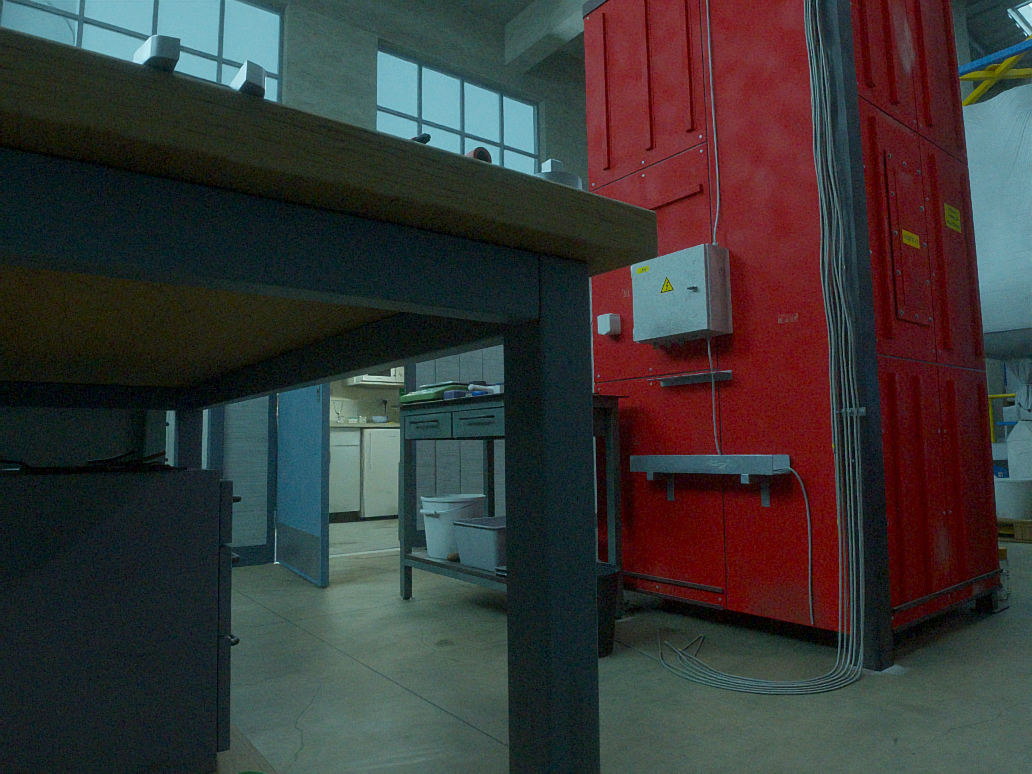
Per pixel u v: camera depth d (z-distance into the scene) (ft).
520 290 1.269
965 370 8.217
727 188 7.888
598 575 6.861
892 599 6.592
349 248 1.067
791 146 7.250
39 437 4.420
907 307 7.266
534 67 29.036
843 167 6.768
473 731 5.142
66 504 2.486
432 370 15.571
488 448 10.789
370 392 22.878
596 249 1.299
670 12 8.687
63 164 0.838
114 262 0.866
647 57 8.924
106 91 0.784
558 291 1.322
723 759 4.593
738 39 7.840
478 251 1.218
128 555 2.595
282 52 22.658
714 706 5.548
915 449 7.167
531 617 1.276
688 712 5.436
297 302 1.722
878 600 6.337
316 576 10.714
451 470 15.657
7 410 4.325
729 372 7.706
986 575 8.030
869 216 6.958
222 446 12.590
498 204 1.125
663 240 8.632
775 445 7.258
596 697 1.296
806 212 7.084
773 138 7.428
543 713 1.236
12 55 0.729
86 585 2.502
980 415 8.388
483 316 1.252
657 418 8.585
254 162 0.887
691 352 8.206
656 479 8.145
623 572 8.871
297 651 7.255
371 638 7.744
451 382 9.505
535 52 27.083
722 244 7.913
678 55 8.555
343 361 2.152
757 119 7.599
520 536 1.314
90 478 2.540
